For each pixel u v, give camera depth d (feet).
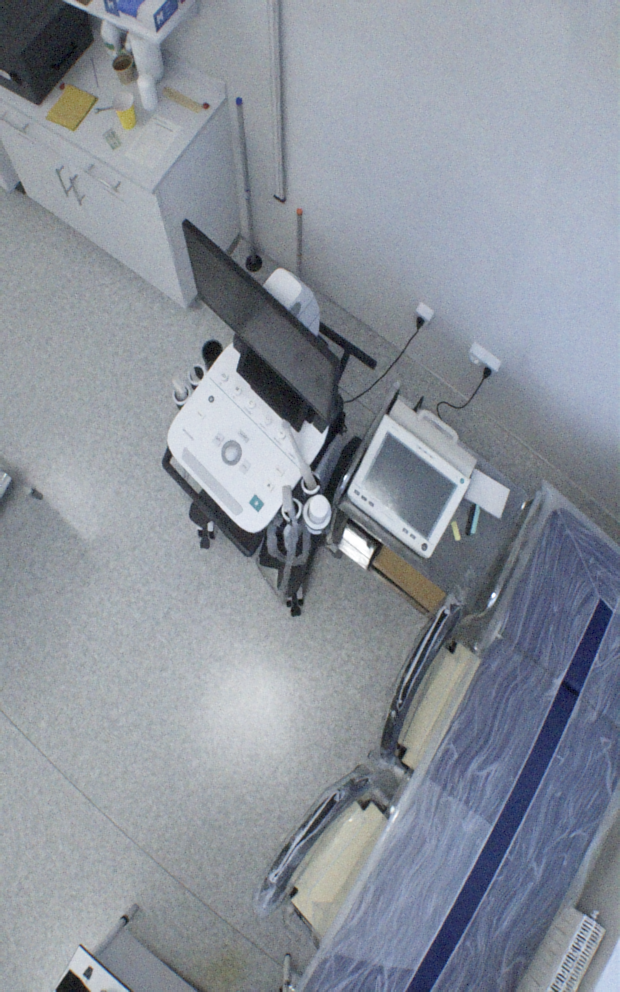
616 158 5.101
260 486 6.508
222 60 7.466
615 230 5.722
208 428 6.642
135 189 7.971
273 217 9.680
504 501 7.424
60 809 8.709
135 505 9.741
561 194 5.866
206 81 7.895
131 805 8.746
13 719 8.993
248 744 8.961
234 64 7.401
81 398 10.139
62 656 9.218
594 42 4.396
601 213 5.691
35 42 7.256
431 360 9.938
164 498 9.767
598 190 5.512
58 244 10.817
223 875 8.537
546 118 5.302
